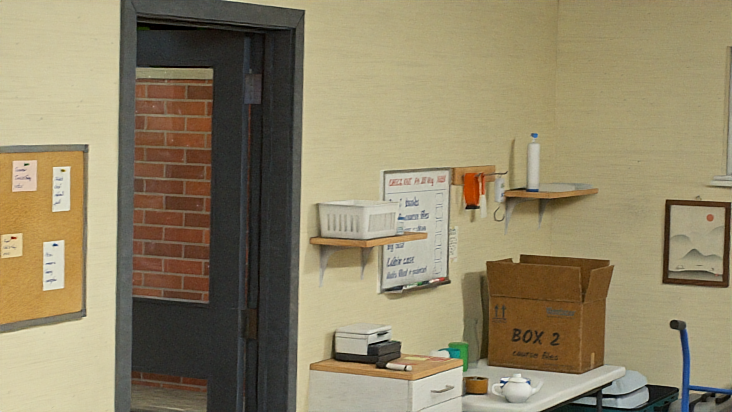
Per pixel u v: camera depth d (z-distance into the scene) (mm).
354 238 5924
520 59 7653
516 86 7626
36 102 4585
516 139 7655
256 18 5559
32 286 4588
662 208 7860
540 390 6545
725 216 7708
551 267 6940
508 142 7573
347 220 5927
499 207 7337
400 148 6597
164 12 5083
